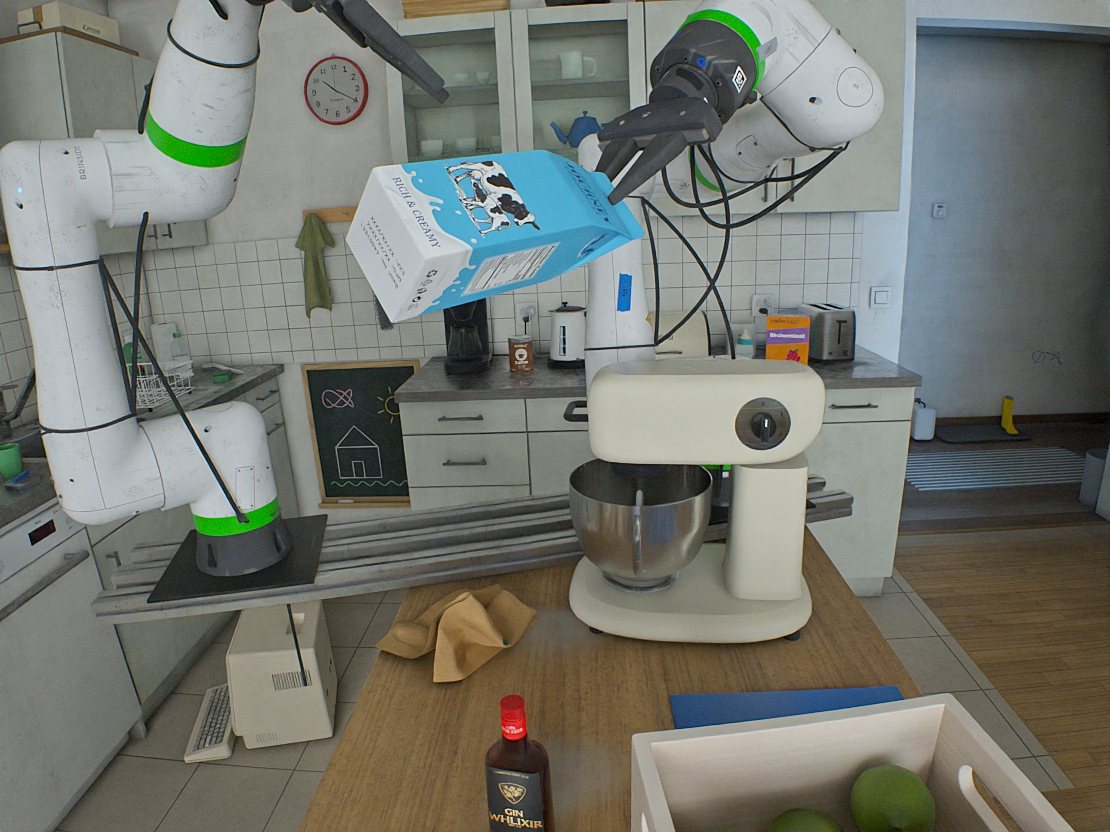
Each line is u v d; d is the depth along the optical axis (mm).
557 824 604
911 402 2228
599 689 791
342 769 679
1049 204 3972
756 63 649
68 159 724
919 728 506
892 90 2150
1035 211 3992
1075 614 2267
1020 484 3406
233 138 789
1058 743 1697
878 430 2264
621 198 611
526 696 785
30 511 1483
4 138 1962
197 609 974
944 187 3995
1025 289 4138
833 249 2642
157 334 2731
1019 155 3902
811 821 484
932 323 4245
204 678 2219
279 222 2749
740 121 895
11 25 2022
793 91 695
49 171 709
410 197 449
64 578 1615
